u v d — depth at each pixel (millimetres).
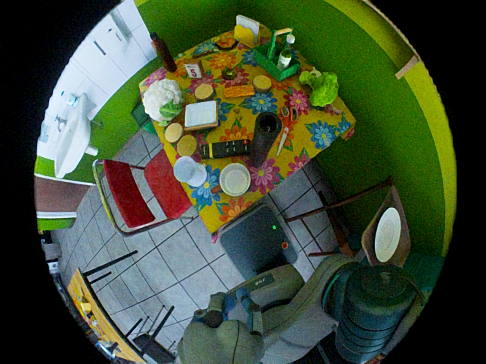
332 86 381
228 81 508
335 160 940
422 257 338
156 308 1099
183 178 412
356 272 151
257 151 323
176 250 1168
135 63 613
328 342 225
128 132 1088
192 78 508
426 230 334
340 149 831
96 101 578
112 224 368
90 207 1168
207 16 615
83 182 982
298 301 211
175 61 518
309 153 488
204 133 487
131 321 1051
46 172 371
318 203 1226
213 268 1162
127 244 1154
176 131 464
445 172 163
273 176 478
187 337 94
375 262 407
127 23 309
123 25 299
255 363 81
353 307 101
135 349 414
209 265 1164
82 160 798
